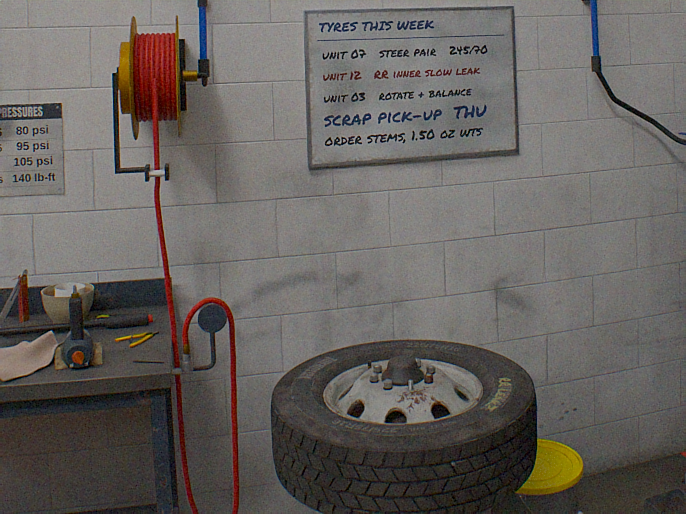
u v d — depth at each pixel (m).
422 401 2.008
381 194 2.802
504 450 1.852
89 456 2.469
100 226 2.539
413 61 2.852
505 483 1.848
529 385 2.088
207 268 2.623
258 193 2.687
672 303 3.092
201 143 2.648
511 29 2.963
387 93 2.818
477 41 2.923
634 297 3.047
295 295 2.695
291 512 2.633
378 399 2.019
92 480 2.465
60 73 2.540
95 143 2.555
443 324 2.830
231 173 2.667
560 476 2.317
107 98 2.575
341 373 2.249
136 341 2.189
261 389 2.640
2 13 2.503
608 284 3.019
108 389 1.924
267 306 2.667
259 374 2.642
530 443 1.957
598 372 2.984
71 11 2.563
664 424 3.049
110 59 2.587
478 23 2.929
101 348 2.042
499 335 2.885
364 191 2.787
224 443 2.592
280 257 2.691
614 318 3.017
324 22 2.775
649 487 2.819
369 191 2.791
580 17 3.061
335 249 2.744
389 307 2.781
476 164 2.906
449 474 1.771
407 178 2.832
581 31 3.058
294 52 2.754
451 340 2.834
